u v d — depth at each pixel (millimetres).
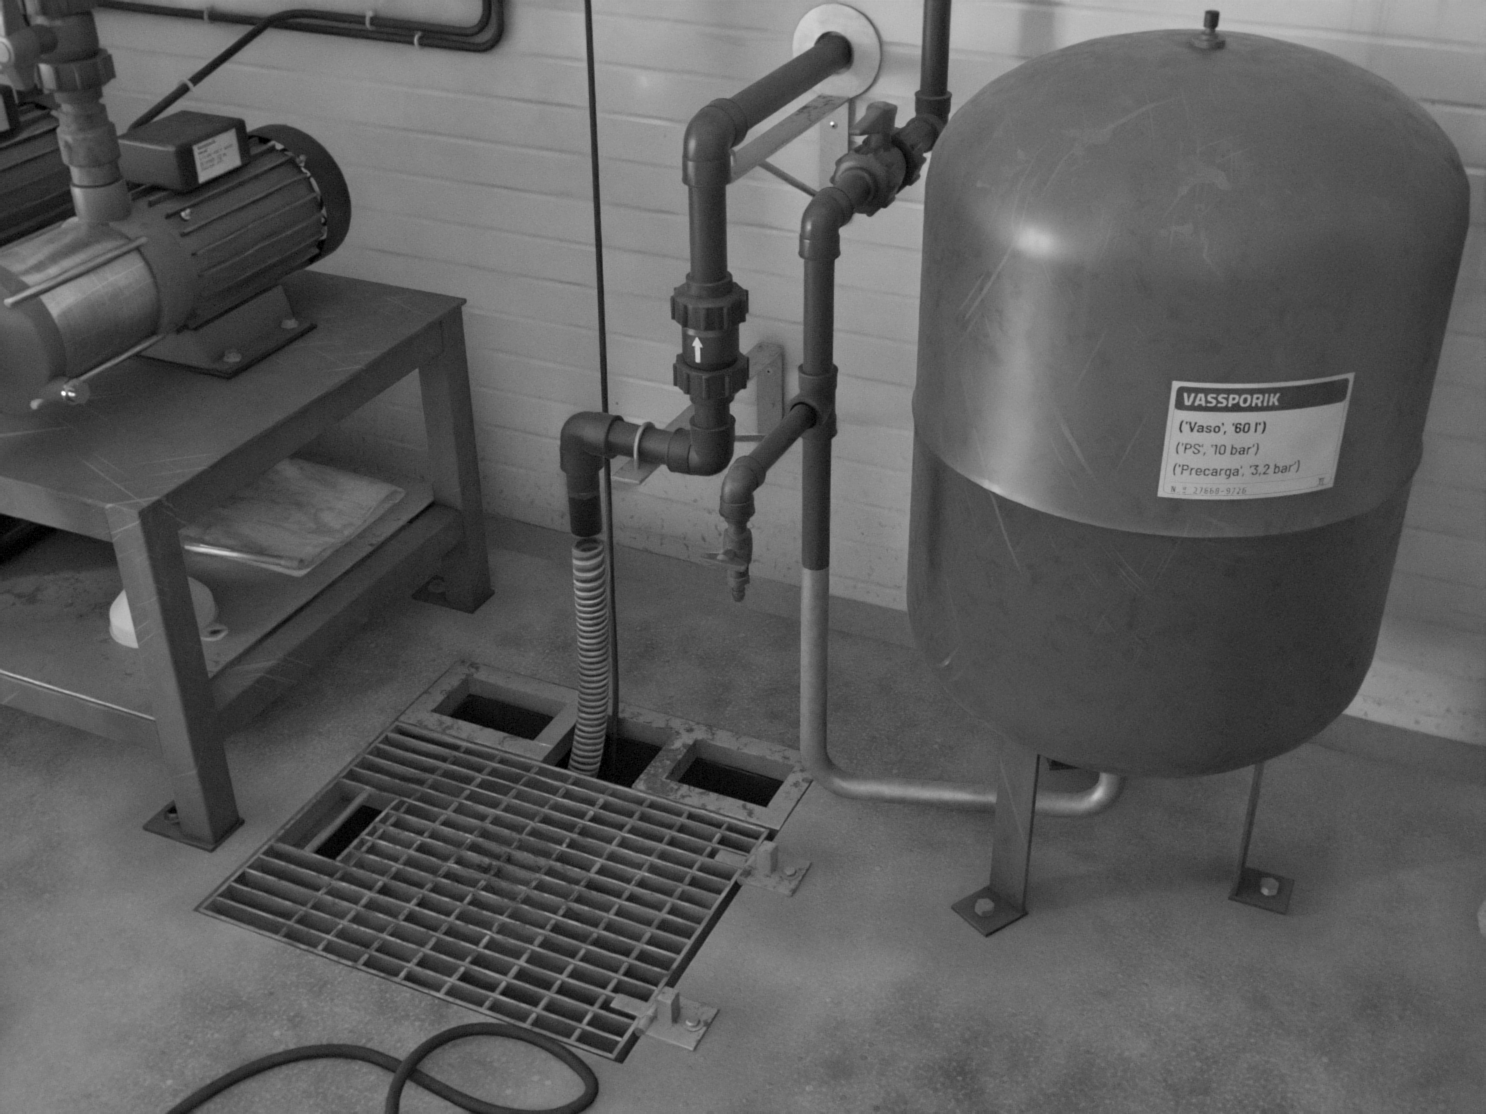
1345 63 1241
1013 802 1502
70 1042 1427
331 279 1875
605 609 1700
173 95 1706
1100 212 1132
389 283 1988
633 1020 1474
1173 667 1274
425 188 1900
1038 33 1530
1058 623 1286
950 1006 1455
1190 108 1152
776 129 1543
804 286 1365
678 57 1691
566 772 1735
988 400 1245
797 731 1789
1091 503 1224
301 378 1656
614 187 1795
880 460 1821
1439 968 1489
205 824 1619
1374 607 1333
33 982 1487
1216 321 1129
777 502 1905
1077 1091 1375
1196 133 1137
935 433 1326
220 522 1879
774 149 1494
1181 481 1193
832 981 1481
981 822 1661
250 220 1655
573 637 1945
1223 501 1199
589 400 1947
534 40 1750
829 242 1335
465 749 1782
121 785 1720
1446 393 1532
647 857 1622
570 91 1762
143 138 1593
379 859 1623
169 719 1562
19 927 1546
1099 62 1224
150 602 1491
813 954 1509
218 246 1616
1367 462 1220
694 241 1431
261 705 1656
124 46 1983
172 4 1924
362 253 1983
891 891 1578
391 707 1831
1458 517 1583
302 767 1743
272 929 1564
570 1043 1424
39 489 1473
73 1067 1404
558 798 1699
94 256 1508
